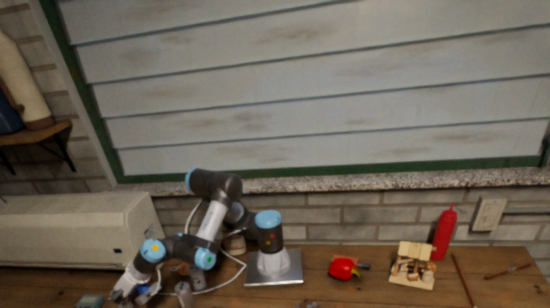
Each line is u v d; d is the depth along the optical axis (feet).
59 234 3.951
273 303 3.624
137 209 3.861
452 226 3.487
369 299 3.477
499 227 3.784
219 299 3.792
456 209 3.747
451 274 3.598
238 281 3.994
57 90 3.771
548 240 3.769
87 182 4.550
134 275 3.132
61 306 4.084
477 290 3.372
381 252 4.051
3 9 3.327
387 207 3.899
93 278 4.453
